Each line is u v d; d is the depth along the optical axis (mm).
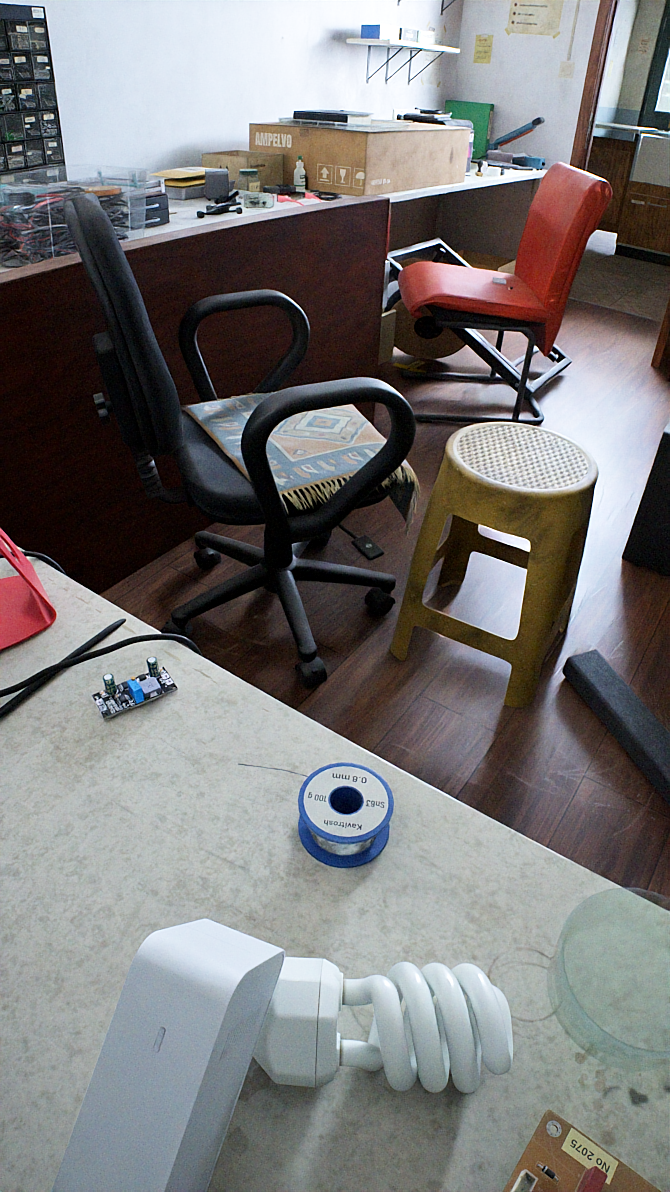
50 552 1558
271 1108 296
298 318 1580
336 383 1125
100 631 549
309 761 460
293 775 451
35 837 403
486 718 1477
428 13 3284
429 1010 284
